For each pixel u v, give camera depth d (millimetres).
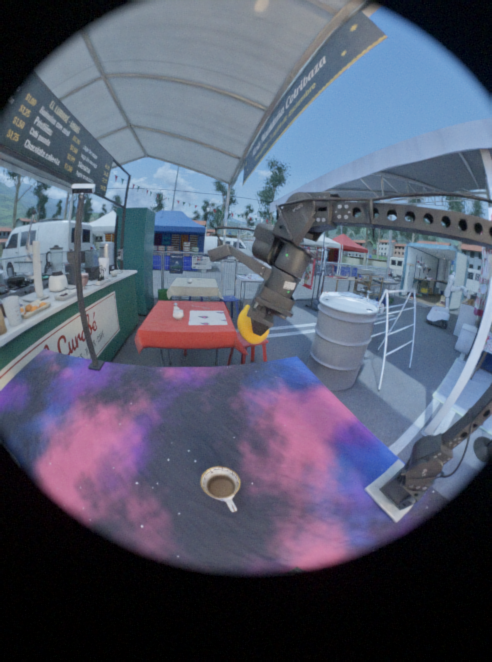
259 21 290
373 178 2123
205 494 170
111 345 1464
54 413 190
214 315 1475
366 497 118
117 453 200
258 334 307
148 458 225
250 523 106
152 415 366
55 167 598
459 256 3460
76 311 924
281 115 950
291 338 2607
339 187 2818
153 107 1353
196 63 723
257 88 984
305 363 1946
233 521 110
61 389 287
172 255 3454
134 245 2588
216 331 1187
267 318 284
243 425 395
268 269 317
